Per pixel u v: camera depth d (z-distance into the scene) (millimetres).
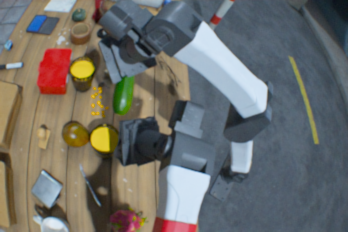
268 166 1828
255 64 2395
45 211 476
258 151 1857
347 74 3930
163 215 262
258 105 362
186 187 280
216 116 1846
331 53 3850
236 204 1553
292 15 3972
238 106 387
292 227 1629
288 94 2422
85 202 545
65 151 587
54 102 634
